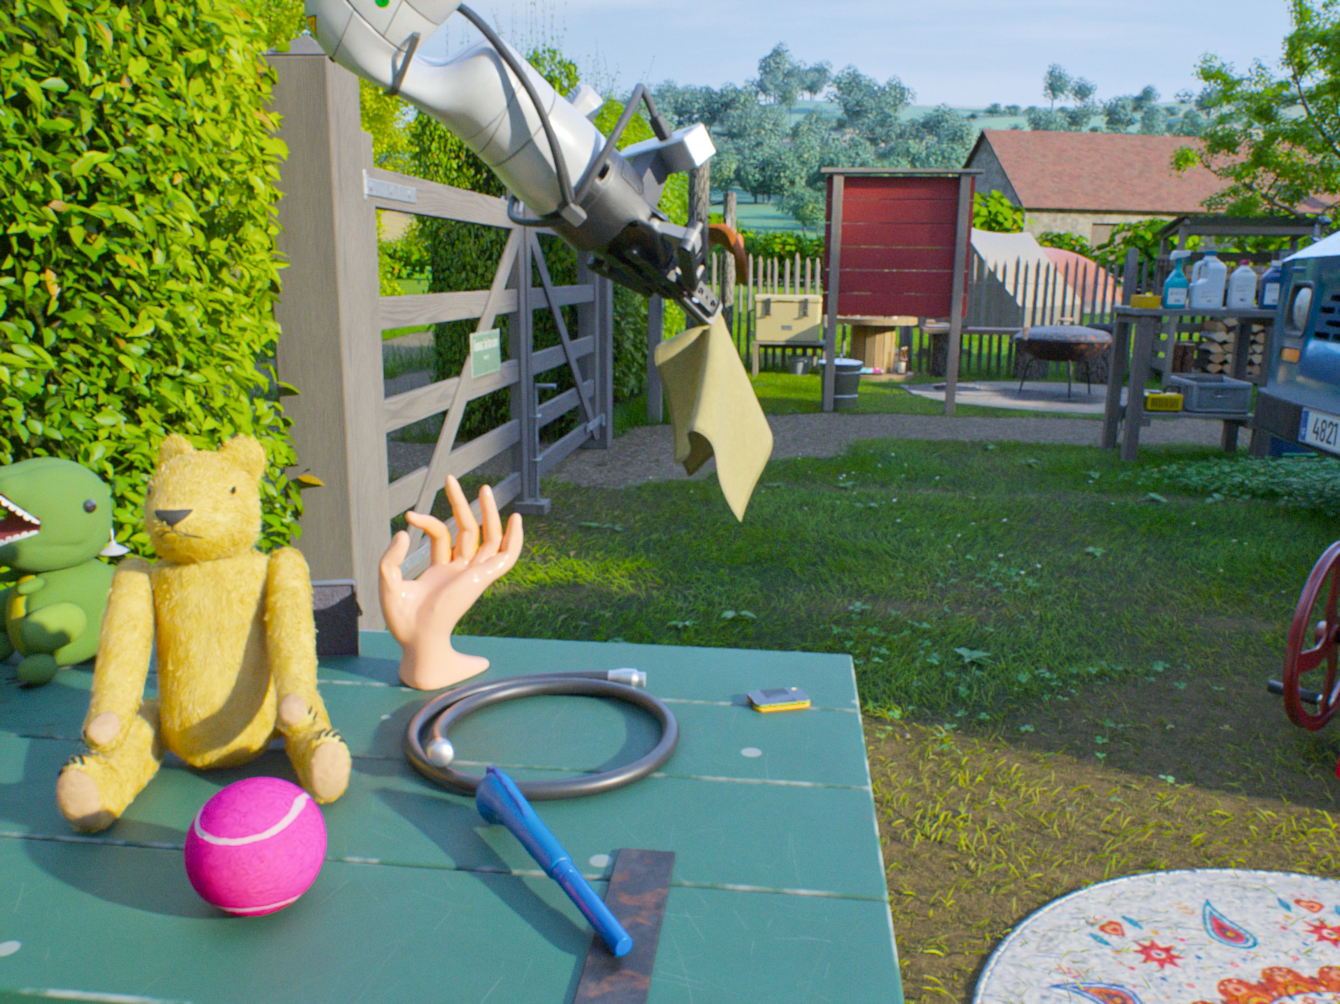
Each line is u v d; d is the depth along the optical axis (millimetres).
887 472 4742
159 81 1603
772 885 569
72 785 593
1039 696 2280
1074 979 1329
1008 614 2836
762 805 654
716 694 825
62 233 1636
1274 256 8775
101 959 501
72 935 518
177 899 549
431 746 662
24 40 1530
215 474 642
